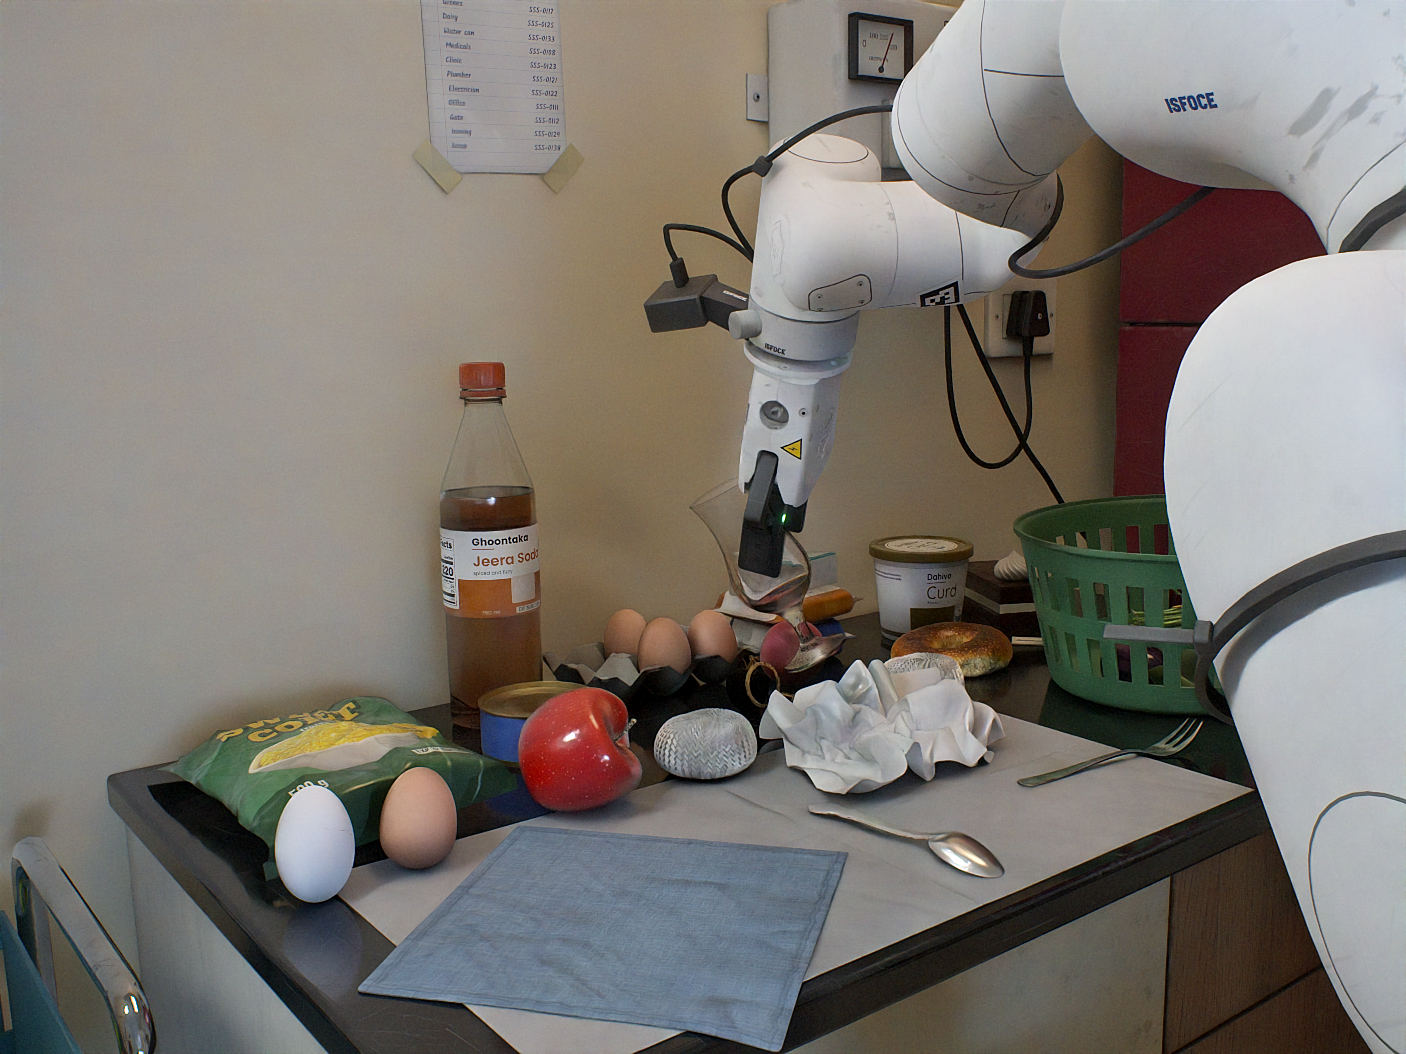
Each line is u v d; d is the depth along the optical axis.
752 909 0.697
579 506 1.134
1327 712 0.279
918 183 0.658
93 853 0.927
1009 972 0.750
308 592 0.999
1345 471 0.277
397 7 0.984
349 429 1.002
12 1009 0.830
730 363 1.212
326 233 0.973
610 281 1.125
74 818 0.917
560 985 0.623
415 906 0.710
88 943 0.661
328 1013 0.608
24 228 0.853
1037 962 0.765
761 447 0.917
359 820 0.778
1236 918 0.894
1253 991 0.921
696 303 0.908
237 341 0.944
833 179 0.818
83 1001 0.935
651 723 1.013
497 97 1.040
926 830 0.799
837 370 0.903
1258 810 0.835
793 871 0.742
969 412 1.412
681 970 0.635
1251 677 0.306
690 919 0.687
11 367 0.859
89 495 0.897
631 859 0.762
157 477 0.923
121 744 0.930
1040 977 0.768
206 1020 0.820
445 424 1.049
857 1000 0.632
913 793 0.858
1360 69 0.364
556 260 1.091
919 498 1.382
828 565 1.199
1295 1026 0.965
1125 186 1.418
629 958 0.648
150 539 0.925
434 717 1.036
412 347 1.025
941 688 0.914
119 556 0.914
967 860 0.737
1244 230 1.316
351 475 1.008
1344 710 0.275
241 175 0.931
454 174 1.026
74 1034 0.934
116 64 0.874
